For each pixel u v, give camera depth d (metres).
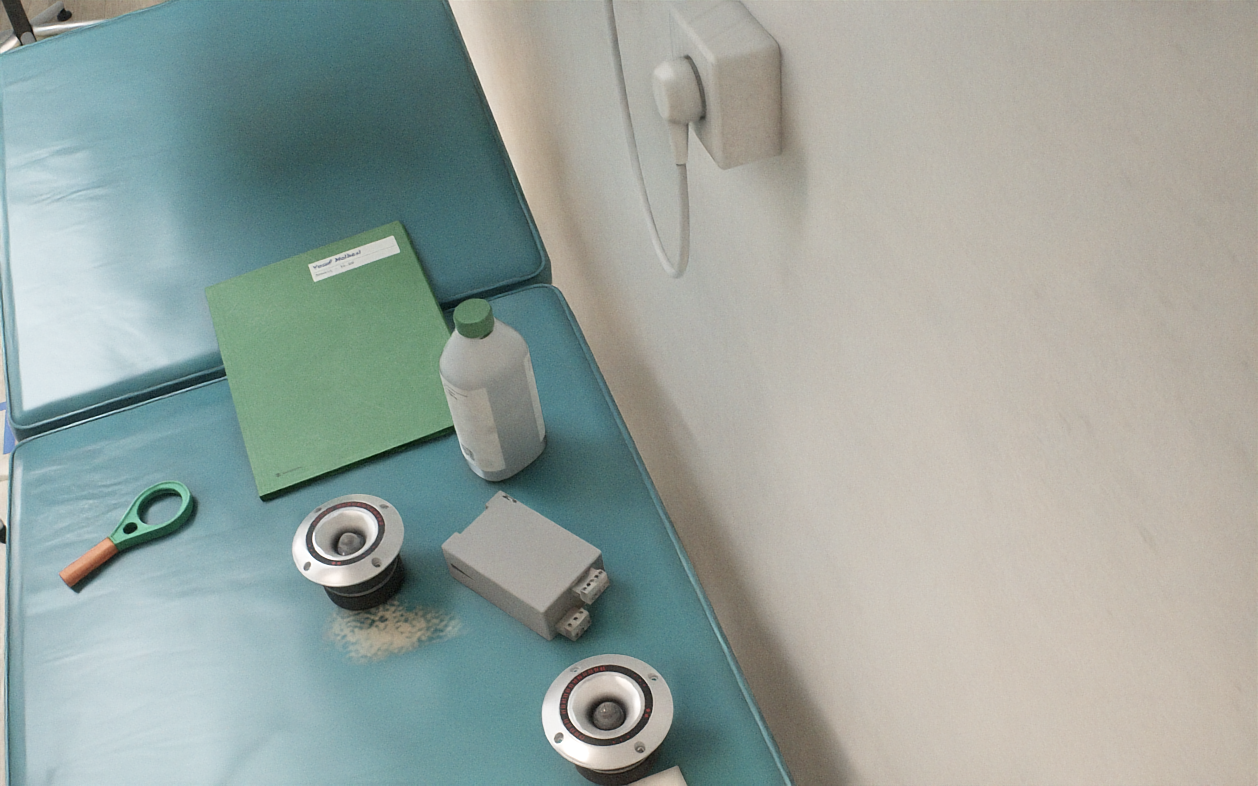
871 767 0.957
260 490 1.183
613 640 1.040
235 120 1.513
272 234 1.419
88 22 3.281
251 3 1.622
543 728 0.987
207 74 1.556
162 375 1.328
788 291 0.813
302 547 1.052
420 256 1.401
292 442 1.218
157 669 1.055
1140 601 0.480
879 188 0.618
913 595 0.748
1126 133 0.400
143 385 1.323
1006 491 0.578
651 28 0.938
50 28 3.249
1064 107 0.432
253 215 1.434
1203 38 0.345
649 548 1.107
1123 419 0.457
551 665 1.028
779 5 0.670
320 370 1.277
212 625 1.084
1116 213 0.421
